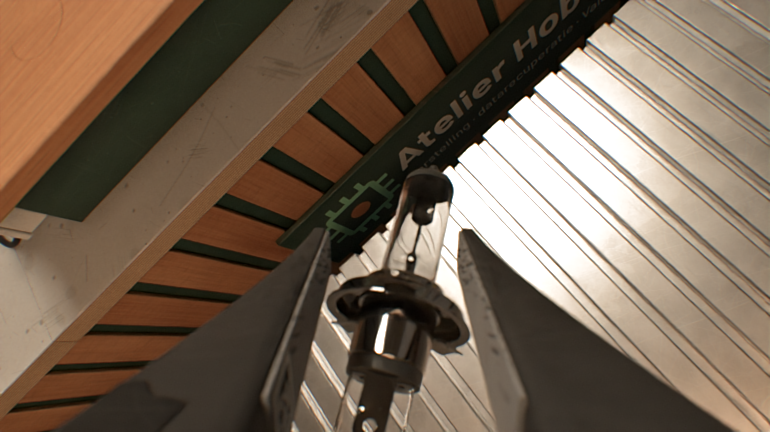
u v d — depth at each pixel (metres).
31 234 0.512
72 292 0.523
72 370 0.640
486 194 0.512
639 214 0.446
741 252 0.413
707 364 0.415
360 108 0.598
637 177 0.453
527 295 0.112
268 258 0.721
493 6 0.622
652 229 0.440
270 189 0.607
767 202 0.413
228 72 0.509
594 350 0.091
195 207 0.502
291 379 0.097
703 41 0.466
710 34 0.456
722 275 0.414
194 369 0.086
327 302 0.154
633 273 0.438
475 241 0.146
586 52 0.506
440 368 0.480
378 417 0.131
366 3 0.465
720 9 0.469
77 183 0.500
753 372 0.393
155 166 0.518
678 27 0.479
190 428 0.072
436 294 0.140
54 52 0.372
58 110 0.356
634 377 0.083
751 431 0.385
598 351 0.091
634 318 0.431
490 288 0.117
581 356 0.089
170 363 0.088
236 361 0.088
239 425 0.074
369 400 0.133
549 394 0.080
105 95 0.359
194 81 0.496
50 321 0.526
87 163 0.490
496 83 0.731
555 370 0.085
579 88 0.501
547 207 0.488
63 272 0.534
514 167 0.496
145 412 0.075
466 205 0.505
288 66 0.483
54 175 0.477
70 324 0.517
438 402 0.474
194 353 0.091
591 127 0.477
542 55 0.753
